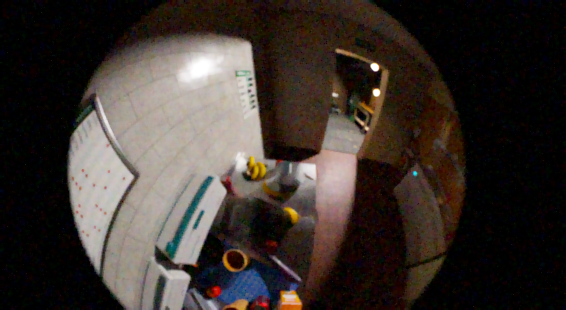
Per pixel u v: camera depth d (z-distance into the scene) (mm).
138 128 171
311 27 592
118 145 111
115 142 99
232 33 352
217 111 539
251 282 334
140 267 110
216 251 415
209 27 194
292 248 445
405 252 495
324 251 1030
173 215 312
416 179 687
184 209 333
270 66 1247
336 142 2523
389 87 752
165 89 216
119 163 122
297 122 1882
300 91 1458
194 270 349
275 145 2387
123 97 81
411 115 759
